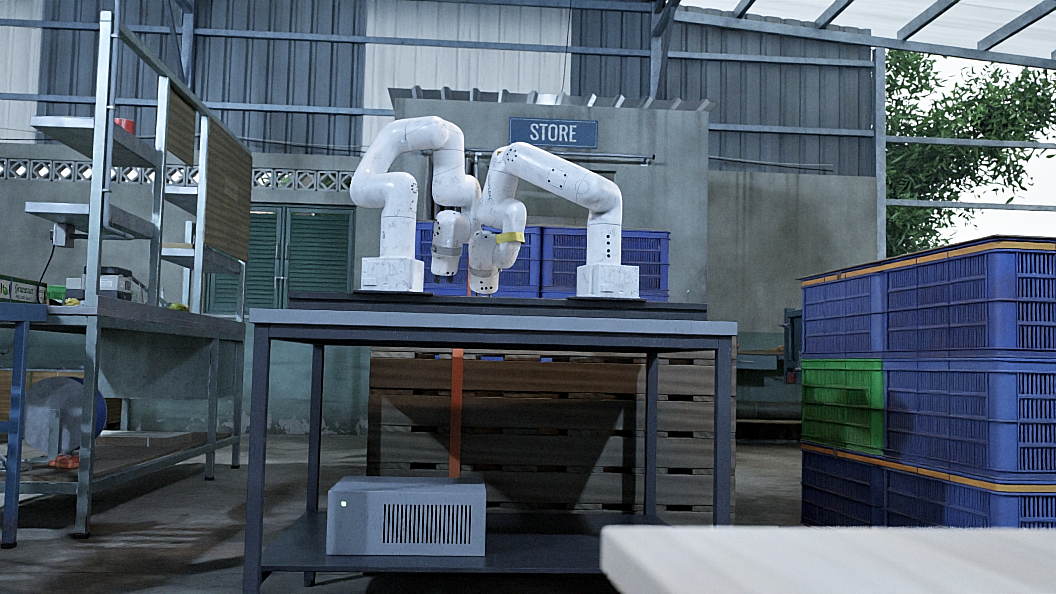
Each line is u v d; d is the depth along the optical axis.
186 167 8.763
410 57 9.098
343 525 2.205
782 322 9.060
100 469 3.805
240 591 2.760
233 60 8.972
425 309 2.103
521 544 2.387
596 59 9.228
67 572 2.957
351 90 9.046
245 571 2.034
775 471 6.427
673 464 3.073
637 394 3.086
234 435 5.850
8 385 7.495
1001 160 16.786
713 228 9.072
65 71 8.846
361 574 3.025
